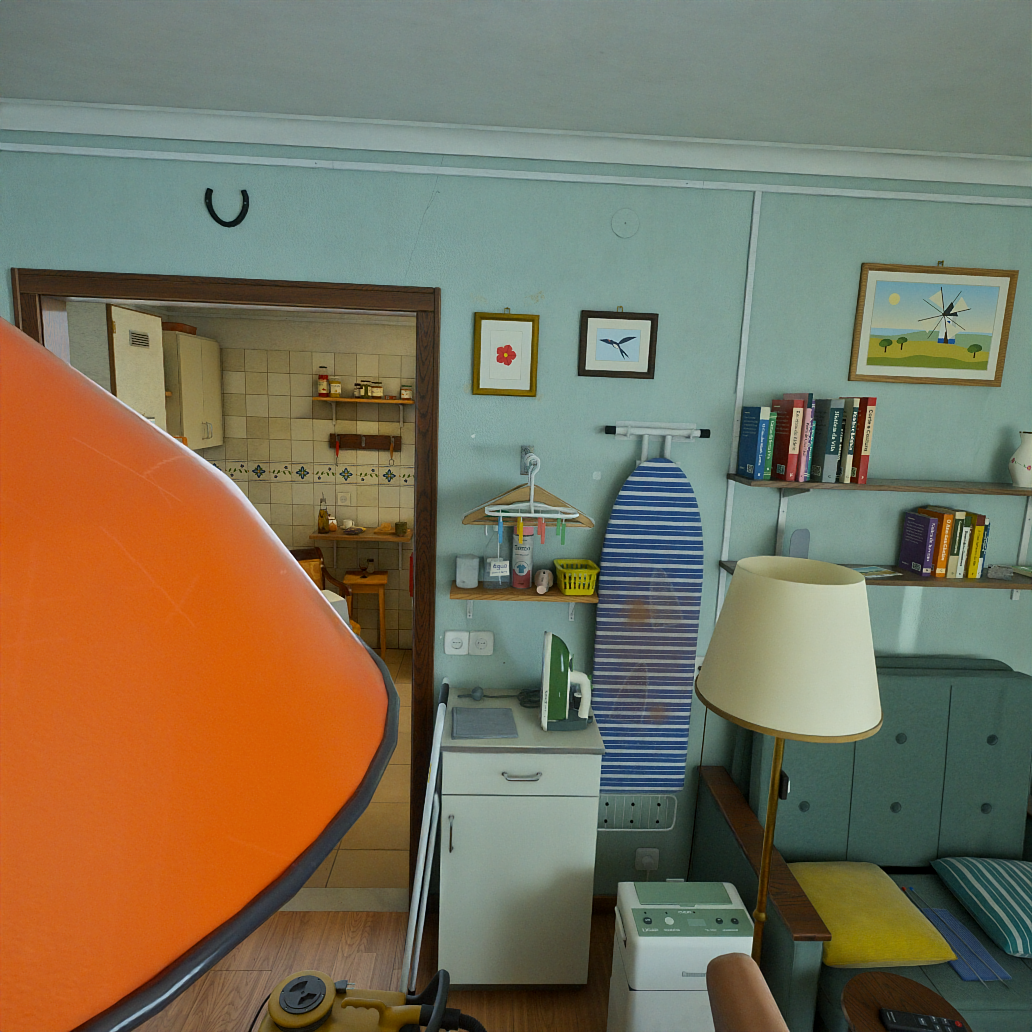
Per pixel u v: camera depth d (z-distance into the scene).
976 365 2.204
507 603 2.285
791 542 2.123
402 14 1.415
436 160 2.040
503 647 2.311
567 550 2.262
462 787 1.974
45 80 1.789
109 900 0.132
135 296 2.060
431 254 2.085
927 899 2.013
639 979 1.700
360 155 2.029
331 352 4.656
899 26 1.388
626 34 1.458
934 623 2.359
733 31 1.430
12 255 2.038
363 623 4.986
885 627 2.354
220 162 2.013
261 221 2.050
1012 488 2.089
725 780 2.286
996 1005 1.663
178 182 2.022
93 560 0.161
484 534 2.241
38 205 2.017
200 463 0.238
